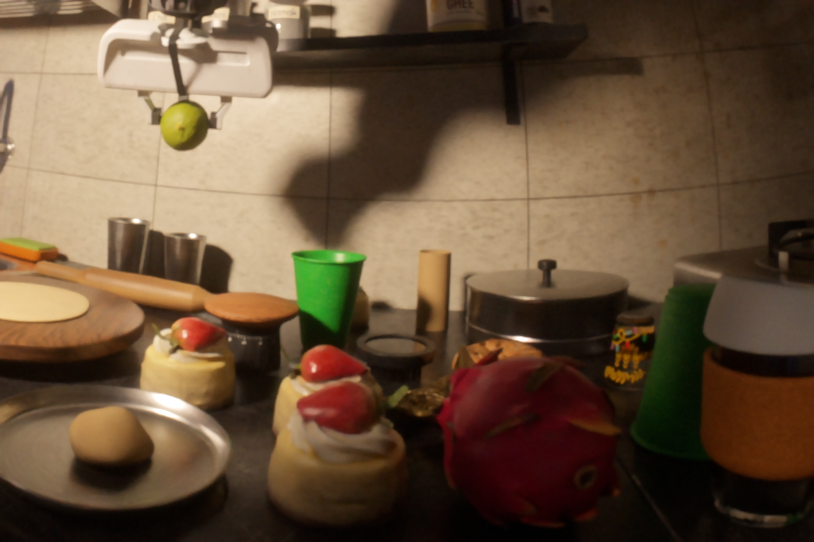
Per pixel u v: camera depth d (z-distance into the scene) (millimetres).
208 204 803
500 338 427
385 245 681
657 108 588
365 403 226
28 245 807
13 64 1064
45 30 1060
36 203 925
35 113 997
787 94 501
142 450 236
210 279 757
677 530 118
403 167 711
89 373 370
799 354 113
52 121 975
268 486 214
